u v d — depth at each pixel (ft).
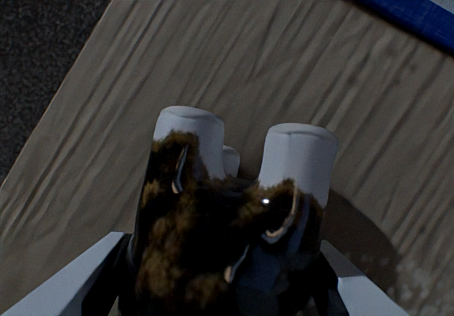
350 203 0.473
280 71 0.487
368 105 0.472
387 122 0.469
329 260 0.300
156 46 0.508
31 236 0.524
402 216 0.465
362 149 0.472
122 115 0.512
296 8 0.486
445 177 0.460
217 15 0.498
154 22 0.509
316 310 0.475
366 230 0.470
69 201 0.518
